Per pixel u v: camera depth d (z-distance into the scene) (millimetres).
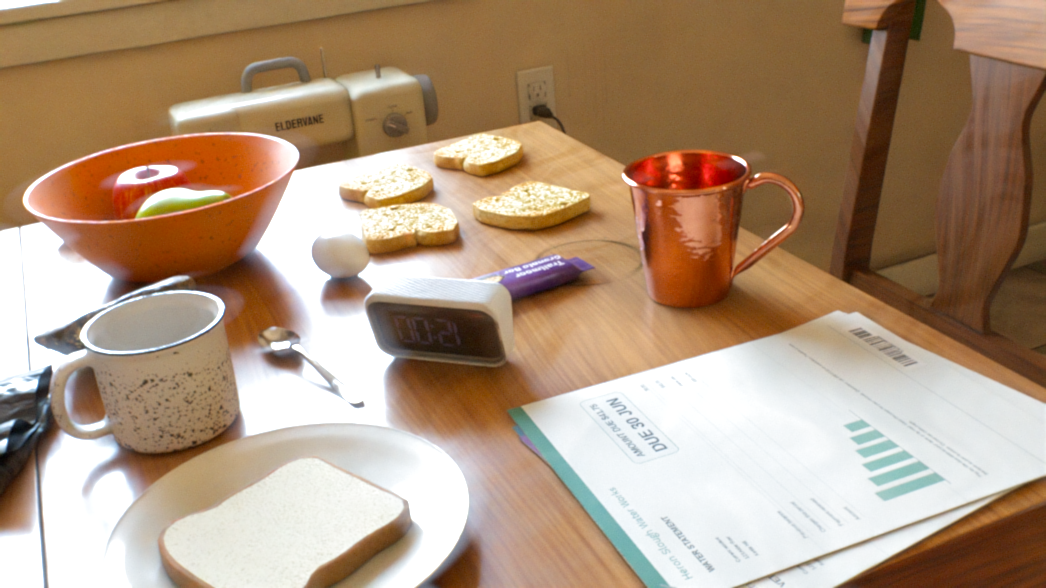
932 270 2468
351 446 676
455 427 713
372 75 1653
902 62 1217
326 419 736
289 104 1560
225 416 726
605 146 2015
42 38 1551
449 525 590
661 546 582
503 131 1314
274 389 779
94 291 967
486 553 594
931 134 2337
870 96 1227
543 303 872
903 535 576
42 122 1605
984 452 636
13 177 1615
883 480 619
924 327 786
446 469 637
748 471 637
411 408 740
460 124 1880
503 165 1177
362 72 1676
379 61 1781
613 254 950
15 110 1584
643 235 833
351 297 912
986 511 592
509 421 715
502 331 759
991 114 1081
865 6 1196
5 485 679
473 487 651
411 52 1798
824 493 612
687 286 832
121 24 1587
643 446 670
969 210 1122
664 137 2061
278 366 811
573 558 584
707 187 872
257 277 967
